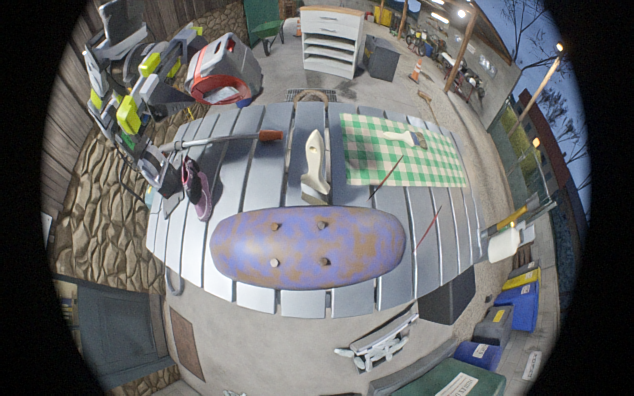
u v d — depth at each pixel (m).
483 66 1.232
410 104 1.729
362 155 0.366
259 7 2.108
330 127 0.402
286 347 0.698
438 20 2.348
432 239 0.277
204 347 0.545
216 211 0.304
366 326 0.766
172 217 0.286
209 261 0.255
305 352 0.686
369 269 0.188
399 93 1.819
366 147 0.376
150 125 0.638
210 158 0.365
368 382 0.504
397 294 0.235
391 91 1.815
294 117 0.454
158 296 0.587
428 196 0.323
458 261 0.243
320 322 0.797
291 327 0.775
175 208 0.297
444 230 0.283
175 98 0.081
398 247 0.224
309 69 1.958
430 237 0.280
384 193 0.327
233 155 0.367
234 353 0.603
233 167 0.352
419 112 1.677
